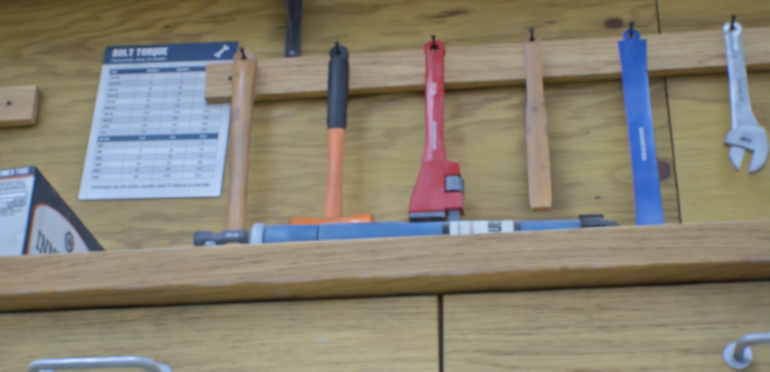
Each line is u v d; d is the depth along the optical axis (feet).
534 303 3.537
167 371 3.574
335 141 6.183
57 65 6.889
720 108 6.232
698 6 6.536
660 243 3.471
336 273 3.553
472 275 3.511
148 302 3.693
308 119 6.513
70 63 6.884
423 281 3.548
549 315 3.514
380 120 6.454
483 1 6.729
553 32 6.577
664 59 6.326
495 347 3.490
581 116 6.314
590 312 3.503
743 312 3.447
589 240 3.502
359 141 6.410
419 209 5.924
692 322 3.452
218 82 6.607
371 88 6.481
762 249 3.424
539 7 6.664
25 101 6.708
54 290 3.644
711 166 6.086
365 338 3.552
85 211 6.419
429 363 3.492
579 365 3.434
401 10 6.770
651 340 3.442
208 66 6.665
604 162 6.174
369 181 6.291
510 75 6.397
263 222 6.257
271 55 6.737
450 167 6.010
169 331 3.640
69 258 3.687
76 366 3.489
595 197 6.089
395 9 6.778
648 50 6.363
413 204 5.940
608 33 6.530
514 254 3.511
